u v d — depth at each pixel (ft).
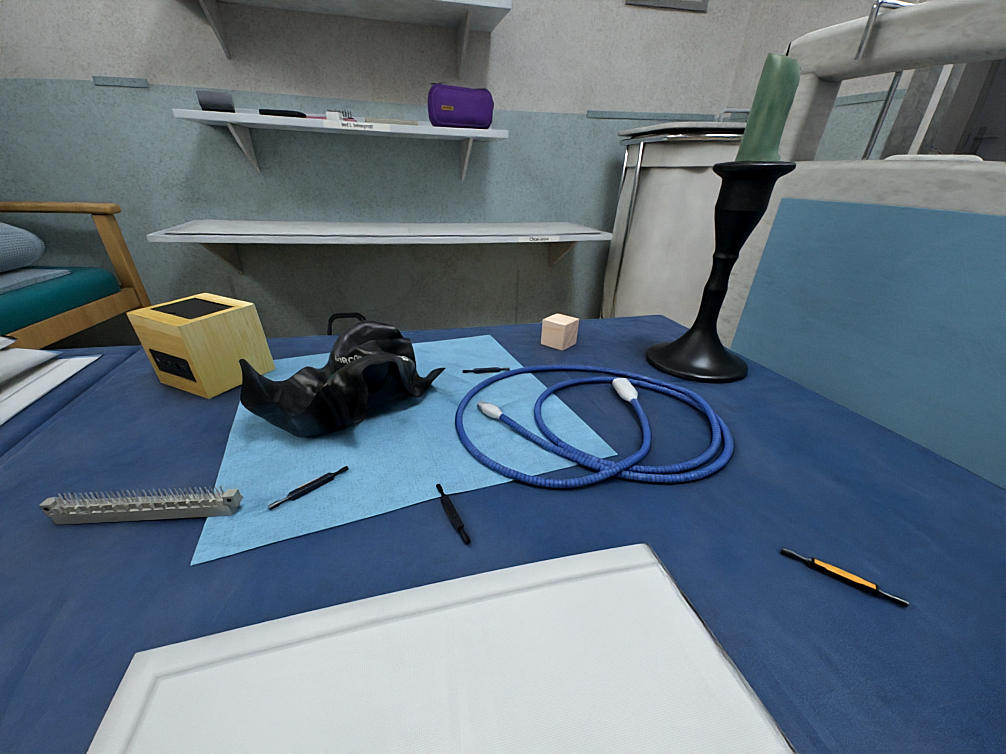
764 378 1.325
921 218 1.181
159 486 0.839
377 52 4.858
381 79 4.975
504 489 0.840
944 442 1.181
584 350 1.506
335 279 5.866
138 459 0.912
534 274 6.529
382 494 0.818
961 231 1.103
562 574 0.654
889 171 1.246
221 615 0.607
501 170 5.720
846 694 0.537
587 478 0.839
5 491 0.823
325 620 0.585
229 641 0.563
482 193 5.796
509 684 0.518
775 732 0.491
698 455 0.959
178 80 4.591
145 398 1.138
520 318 6.831
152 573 0.667
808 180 1.473
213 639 0.566
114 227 4.686
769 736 0.486
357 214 5.554
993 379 1.073
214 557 0.690
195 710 0.496
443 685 0.516
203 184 5.049
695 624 0.596
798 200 1.508
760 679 0.548
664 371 1.345
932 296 1.173
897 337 1.260
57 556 0.694
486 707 0.497
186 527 0.748
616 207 6.008
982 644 0.598
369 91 4.999
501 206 5.935
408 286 6.146
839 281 1.399
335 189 5.368
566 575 0.652
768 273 1.643
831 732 0.501
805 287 1.508
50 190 4.769
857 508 0.826
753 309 1.722
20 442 0.966
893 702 0.531
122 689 0.517
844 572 0.680
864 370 1.353
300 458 0.915
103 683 0.532
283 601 0.625
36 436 0.989
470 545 0.715
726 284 1.271
